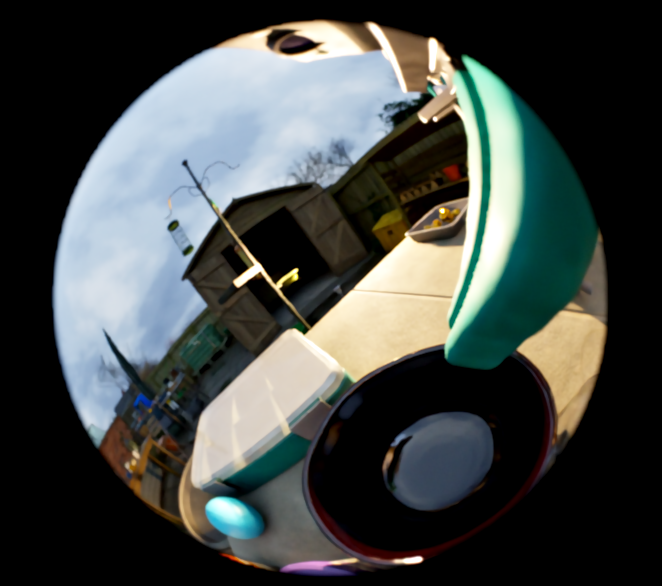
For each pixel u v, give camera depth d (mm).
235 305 2736
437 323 181
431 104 93
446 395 87
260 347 2869
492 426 51
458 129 956
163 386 4768
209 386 3272
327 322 371
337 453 73
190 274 2200
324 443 70
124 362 1144
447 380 84
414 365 86
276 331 3197
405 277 315
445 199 1953
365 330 265
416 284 273
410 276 306
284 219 5269
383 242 2891
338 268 3649
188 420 2306
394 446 88
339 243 3485
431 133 1179
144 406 3411
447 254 276
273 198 3029
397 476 67
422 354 80
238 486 92
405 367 87
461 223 304
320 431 73
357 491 57
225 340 5599
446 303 193
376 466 77
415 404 97
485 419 59
